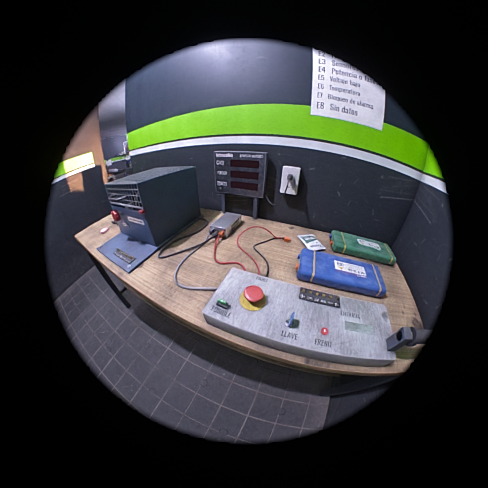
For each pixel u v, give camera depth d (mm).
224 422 493
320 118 457
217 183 733
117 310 1010
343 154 500
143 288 387
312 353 236
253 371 774
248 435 428
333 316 284
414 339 156
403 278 426
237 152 613
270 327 271
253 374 757
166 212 549
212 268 477
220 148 669
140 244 550
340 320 274
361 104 358
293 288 352
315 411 524
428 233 348
